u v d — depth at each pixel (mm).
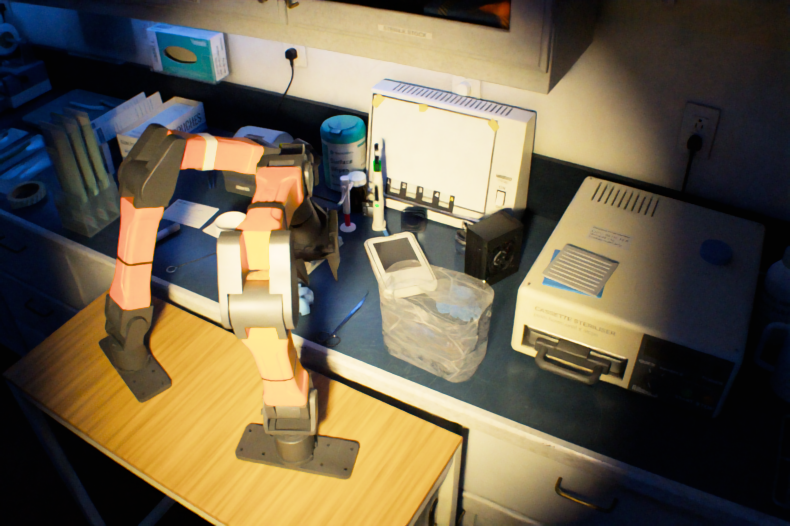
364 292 1450
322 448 1134
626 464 1097
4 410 2287
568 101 1468
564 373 1185
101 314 1414
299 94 1834
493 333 1347
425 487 1083
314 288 1463
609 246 1281
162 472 1107
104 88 2208
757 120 1280
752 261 1237
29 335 2156
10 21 2300
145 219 1145
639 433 1145
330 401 1227
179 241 1603
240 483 1092
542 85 1160
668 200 1400
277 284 841
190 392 1246
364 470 1111
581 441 1138
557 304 1172
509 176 1512
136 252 1167
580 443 1135
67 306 1864
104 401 1228
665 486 1061
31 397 1246
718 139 1343
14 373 1281
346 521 1037
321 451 1130
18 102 2216
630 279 1206
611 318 1135
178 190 1778
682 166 1417
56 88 2345
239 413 1207
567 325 1185
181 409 1214
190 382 1265
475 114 1491
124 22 2010
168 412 1208
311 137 1875
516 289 1447
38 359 1311
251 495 1074
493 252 1421
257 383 1262
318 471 1099
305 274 1227
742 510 1014
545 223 1629
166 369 1291
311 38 1342
